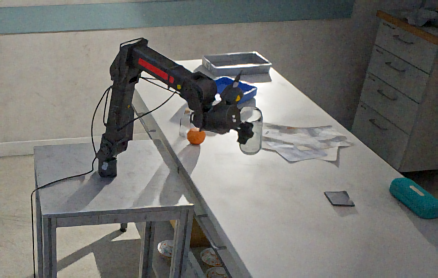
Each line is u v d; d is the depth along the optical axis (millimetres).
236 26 3611
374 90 3590
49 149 2046
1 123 3718
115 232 3114
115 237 3077
